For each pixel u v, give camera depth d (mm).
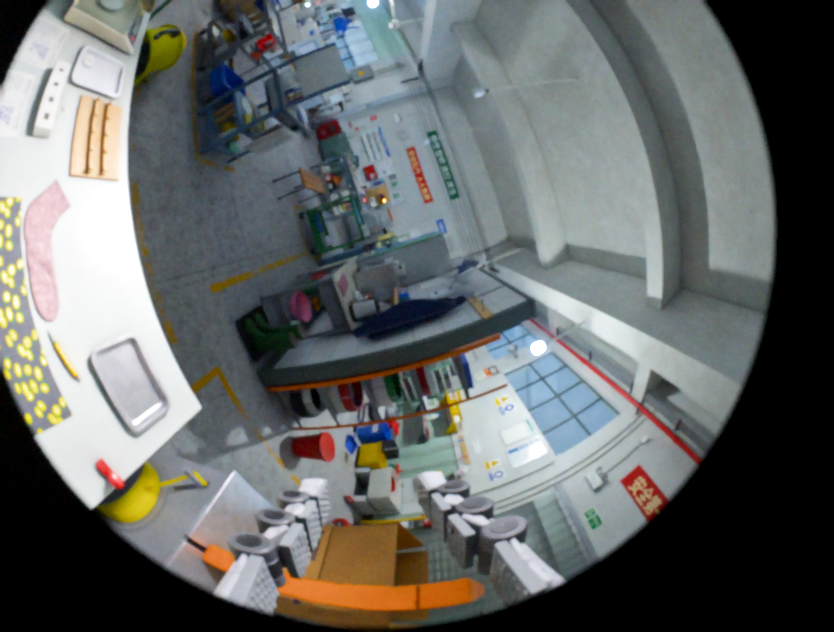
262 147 1862
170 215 1231
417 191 6681
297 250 3152
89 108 227
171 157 1311
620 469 671
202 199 1597
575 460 1250
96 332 207
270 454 1176
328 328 2203
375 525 322
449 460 2146
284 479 1112
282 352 1863
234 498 280
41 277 110
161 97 1207
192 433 750
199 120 1690
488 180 6516
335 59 1551
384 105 6653
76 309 178
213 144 1640
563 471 1201
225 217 1847
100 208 282
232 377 1283
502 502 1227
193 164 1554
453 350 1455
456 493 59
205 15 1744
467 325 1432
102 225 283
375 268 2438
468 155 6533
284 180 3408
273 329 1793
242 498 299
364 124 6686
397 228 6758
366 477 1994
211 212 1675
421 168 6617
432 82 6150
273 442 1282
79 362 142
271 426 1369
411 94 6521
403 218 6736
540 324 4471
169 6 1089
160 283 1019
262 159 2851
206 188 1672
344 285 2044
